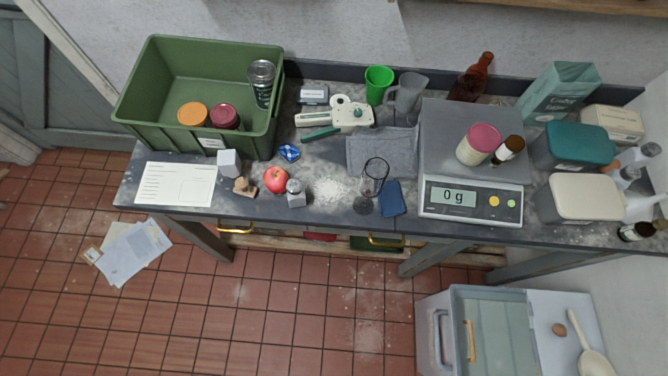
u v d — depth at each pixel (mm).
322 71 961
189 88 964
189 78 978
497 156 741
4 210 1721
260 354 1479
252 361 1465
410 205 835
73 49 960
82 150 1885
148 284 1588
